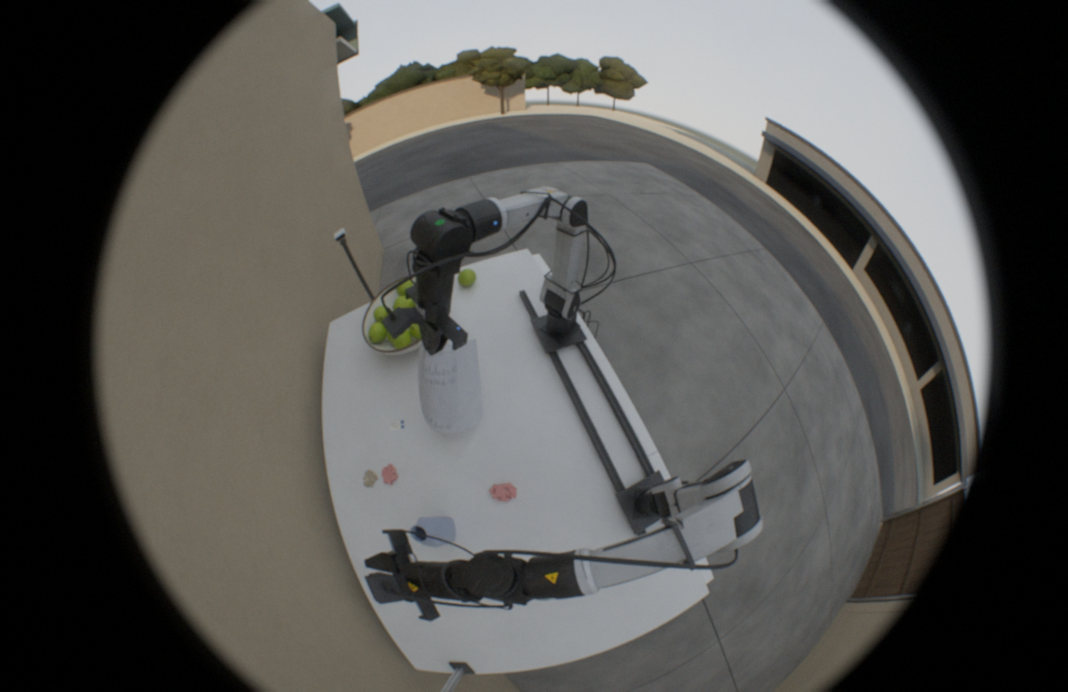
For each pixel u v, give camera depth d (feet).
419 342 2.299
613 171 11.704
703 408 4.508
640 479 1.876
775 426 4.029
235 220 0.707
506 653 0.823
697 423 4.345
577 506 1.780
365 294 5.312
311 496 1.455
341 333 2.748
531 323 2.768
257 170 0.775
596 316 5.791
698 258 7.253
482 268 3.276
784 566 1.695
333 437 1.981
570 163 12.232
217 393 0.579
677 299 6.137
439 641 0.822
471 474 1.928
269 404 1.363
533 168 11.566
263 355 1.426
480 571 0.561
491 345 2.622
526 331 2.712
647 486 1.750
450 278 1.110
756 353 5.192
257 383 1.234
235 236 0.785
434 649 0.723
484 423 2.183
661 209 9.131
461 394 1.834
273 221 1.521
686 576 1.242
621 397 2.314
